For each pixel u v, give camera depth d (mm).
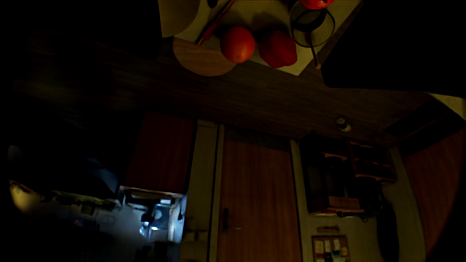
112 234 2626
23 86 1658
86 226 2548
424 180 2020
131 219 2810
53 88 1703
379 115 1941
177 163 1803
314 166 2332
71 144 2733
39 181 2104
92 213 2506
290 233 1837
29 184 2063
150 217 1550
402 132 2191
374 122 2050
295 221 1914
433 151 1986
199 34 473
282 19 435
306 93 1714
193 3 341
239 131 2202
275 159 2190
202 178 1801
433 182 1915
